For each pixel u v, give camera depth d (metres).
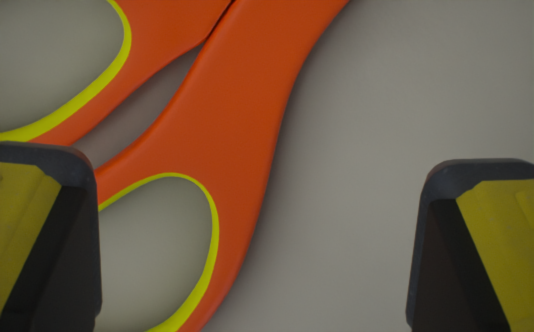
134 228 0.200
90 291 0.124
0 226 0.110
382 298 0.201
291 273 0.201
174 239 0.200
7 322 0.100
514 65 0.186
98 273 0.127
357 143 0.192
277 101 0.183
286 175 0.195
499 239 0.111
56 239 0.111
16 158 0.120
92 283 0.125
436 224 0.116
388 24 0.185
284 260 0.200
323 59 0.187
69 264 0.113
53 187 0.118
